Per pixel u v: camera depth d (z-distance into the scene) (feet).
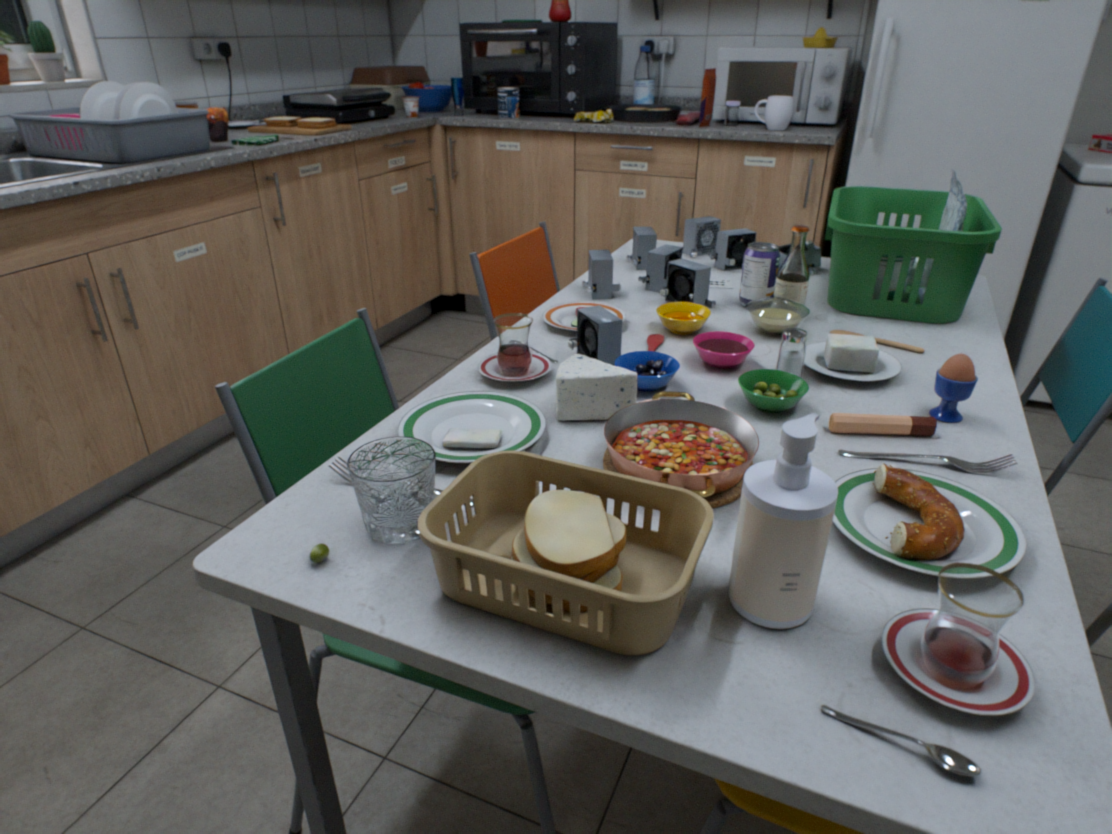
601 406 3.162
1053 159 7.279
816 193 8.524
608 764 4.440
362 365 3.779
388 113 9.680
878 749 1.736
